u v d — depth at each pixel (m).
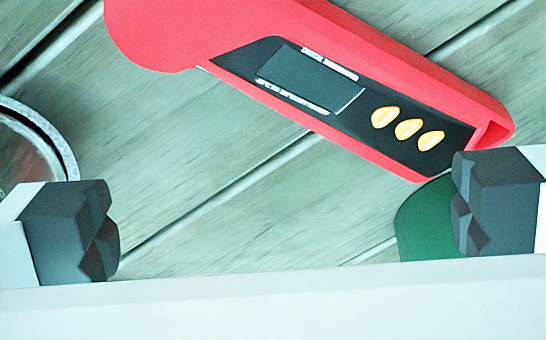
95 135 0.230
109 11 0.170
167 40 0.180
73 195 0.101
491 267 0.056
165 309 0.054
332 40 0.192
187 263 0.311
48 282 0.098
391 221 0.315
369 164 0.275
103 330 0.052
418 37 0.222
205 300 0.055
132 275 0.310
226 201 0.276
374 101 0.218
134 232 0.282
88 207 0.099
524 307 0.050
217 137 0.243
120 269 0.304
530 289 0.052
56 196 0.101
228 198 0.275
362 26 0.203
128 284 0.060
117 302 0.056
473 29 0.226
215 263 0.316
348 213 0.302
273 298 0.054
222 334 0.050
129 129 0.230
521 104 0.262
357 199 0.294
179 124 0.233
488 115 0.237
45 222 0.094
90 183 0.104
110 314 0.054
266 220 0.294
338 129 0.226
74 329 0.053
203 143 0.244
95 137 0.230
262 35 0.185
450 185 0.284
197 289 0.057
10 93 0.207
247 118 0.238
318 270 0.059
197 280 0.059
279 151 0.263
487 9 0.217
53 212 0.095
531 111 0.267
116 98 0.218
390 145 0.239
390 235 0.326
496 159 0.099
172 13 0.173
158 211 0.273
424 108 0.226
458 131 0.240
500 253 0.095
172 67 0.188
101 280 0.103
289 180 0.273
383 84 0.212
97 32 0.195
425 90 0.218
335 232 0.314
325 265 0.338
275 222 0.297
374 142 0.236
